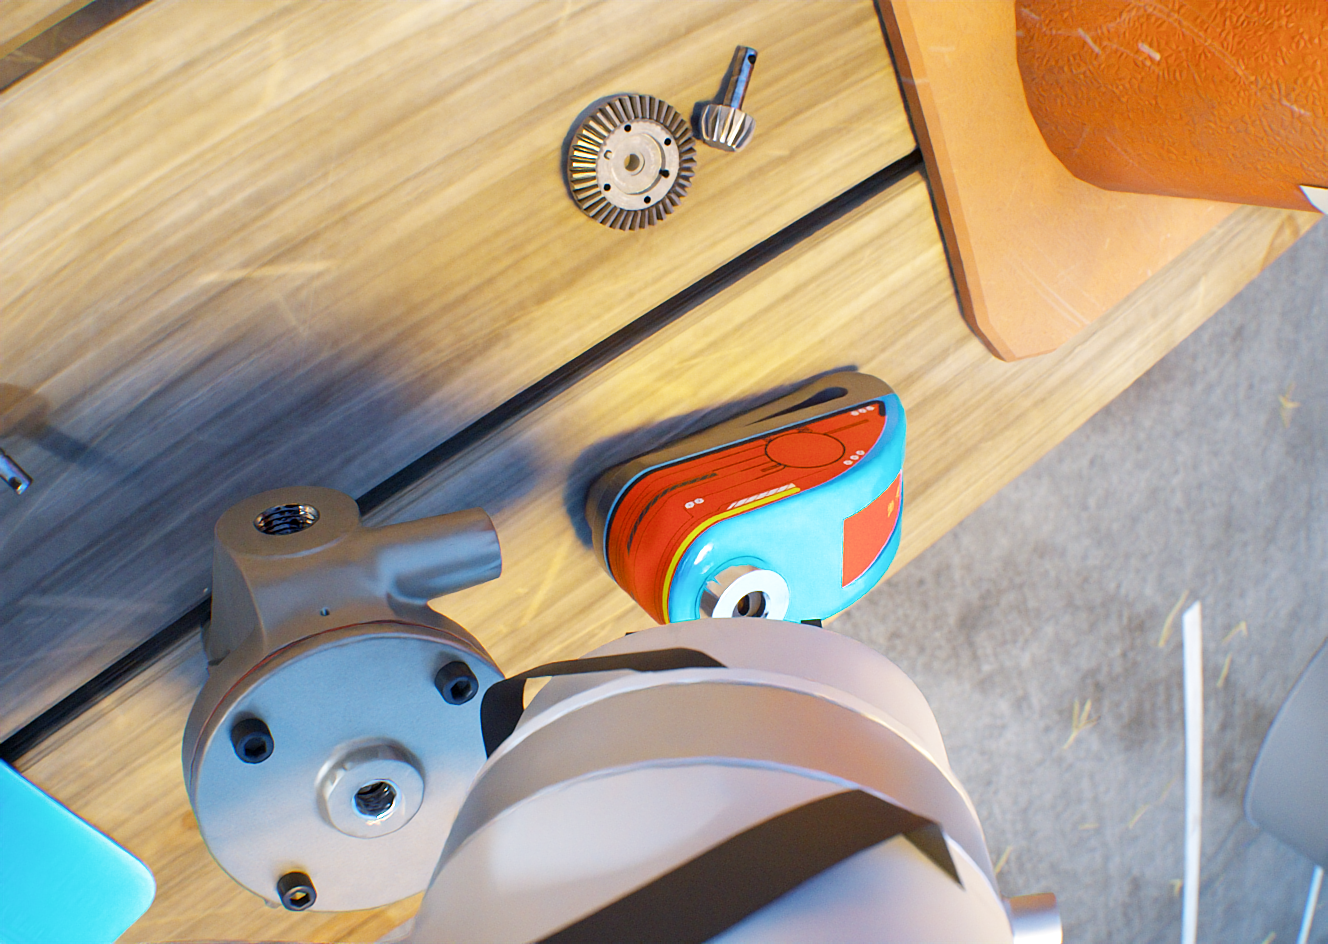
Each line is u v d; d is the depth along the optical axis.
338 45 0.241
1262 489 1.800
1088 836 1.943
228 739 0.203
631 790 0.119
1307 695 2.203
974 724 1.581
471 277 0.281
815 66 0.308
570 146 0.281
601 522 0.300
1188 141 0.301
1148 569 1.680
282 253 0.254
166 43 0.221
